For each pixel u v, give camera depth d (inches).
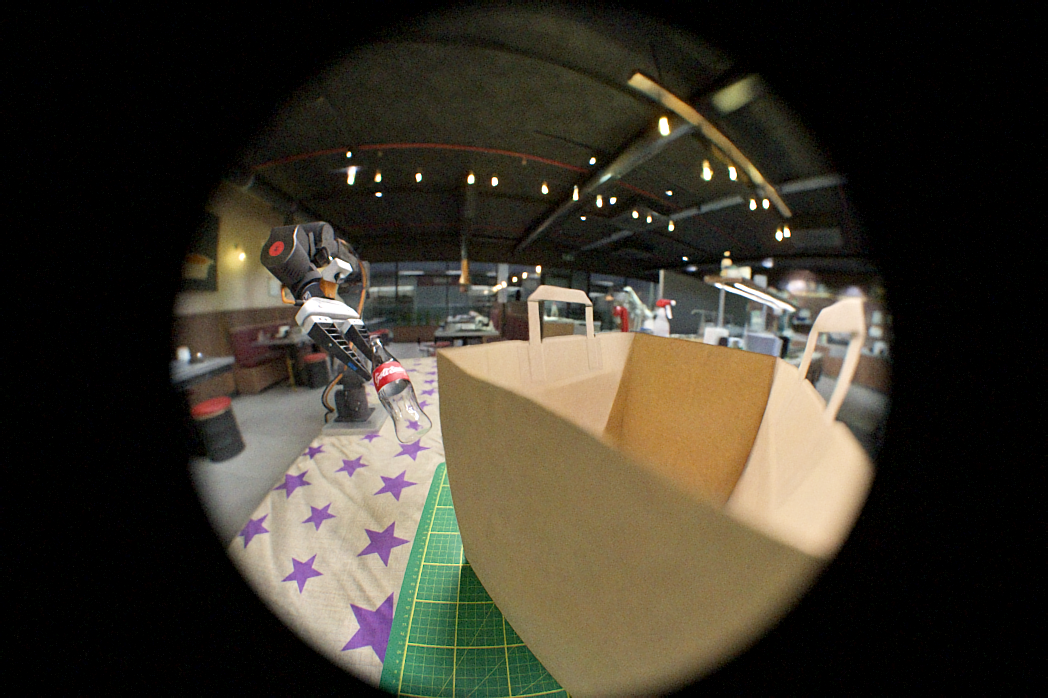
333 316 10.85
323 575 5.91
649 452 14.11
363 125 52.54
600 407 13.50
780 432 4.57
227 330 63.10
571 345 11.14
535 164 96.07
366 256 215.08
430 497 12.67
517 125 67.02
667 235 177.38
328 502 10.25
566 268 293.97
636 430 14.87
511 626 5.82
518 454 3.54
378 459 15.56
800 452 2.84
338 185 89.12
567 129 68.29
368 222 153.70
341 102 37.95
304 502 9.53
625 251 220.30
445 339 105.71
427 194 117.32
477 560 6.63
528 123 65.81
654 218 126.36
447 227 191.74
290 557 5.91
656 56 28.75
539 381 9.77
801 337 163.31
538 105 55.83
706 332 38.20
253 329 81.78
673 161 76.50
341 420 18.86
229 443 34.44
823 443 2.17
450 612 6.10
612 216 140.31
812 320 157.79
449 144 76.37
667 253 237.36
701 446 11.21
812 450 2.42
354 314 12.83
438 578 7.59
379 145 65.84
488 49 30.66
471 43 28.82
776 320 202.89
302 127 40.53
